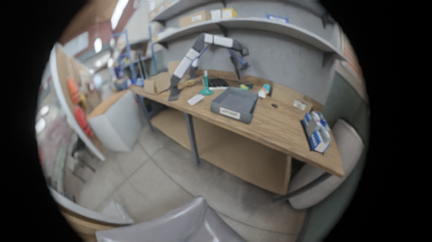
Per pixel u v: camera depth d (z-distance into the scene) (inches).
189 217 9.32
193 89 28.27
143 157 47.06
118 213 16.87
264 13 12.30
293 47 14.51
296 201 16.24
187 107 20.16
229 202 29.42
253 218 21.93
